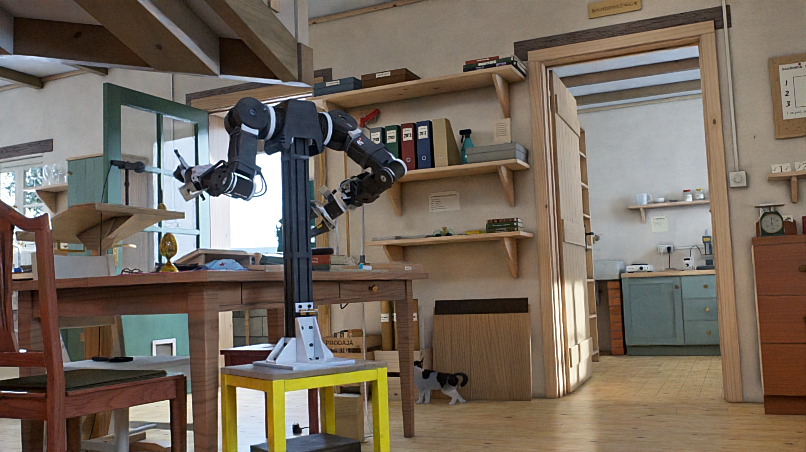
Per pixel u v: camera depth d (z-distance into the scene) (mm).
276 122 2099
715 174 4055
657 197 7055
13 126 6444
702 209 6883
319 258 3360
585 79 6134
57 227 3094
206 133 5522
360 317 4926
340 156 5063
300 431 3612
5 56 2963
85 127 6081
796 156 3912
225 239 5711
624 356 6596
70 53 2904
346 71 5084
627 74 5995
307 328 2116
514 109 4571
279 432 1881
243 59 2893
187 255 2999
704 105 4118
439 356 4567
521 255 4498
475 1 4721
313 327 2127
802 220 3575
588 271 6317
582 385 4852
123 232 3431
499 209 4573
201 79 5606
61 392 1872
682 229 6945
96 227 3213
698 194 6787
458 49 4750
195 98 5613
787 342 3501
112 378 2059
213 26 2844
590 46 4382
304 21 2948
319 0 4884
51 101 6266
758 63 4015
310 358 2064
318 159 5114
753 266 3739
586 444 3083
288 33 2814
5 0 2830
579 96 6849
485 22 4684
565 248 4634
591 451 2952
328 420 2299
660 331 6469
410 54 4889
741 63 4050
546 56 4489
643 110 7156
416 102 4850
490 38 4664
